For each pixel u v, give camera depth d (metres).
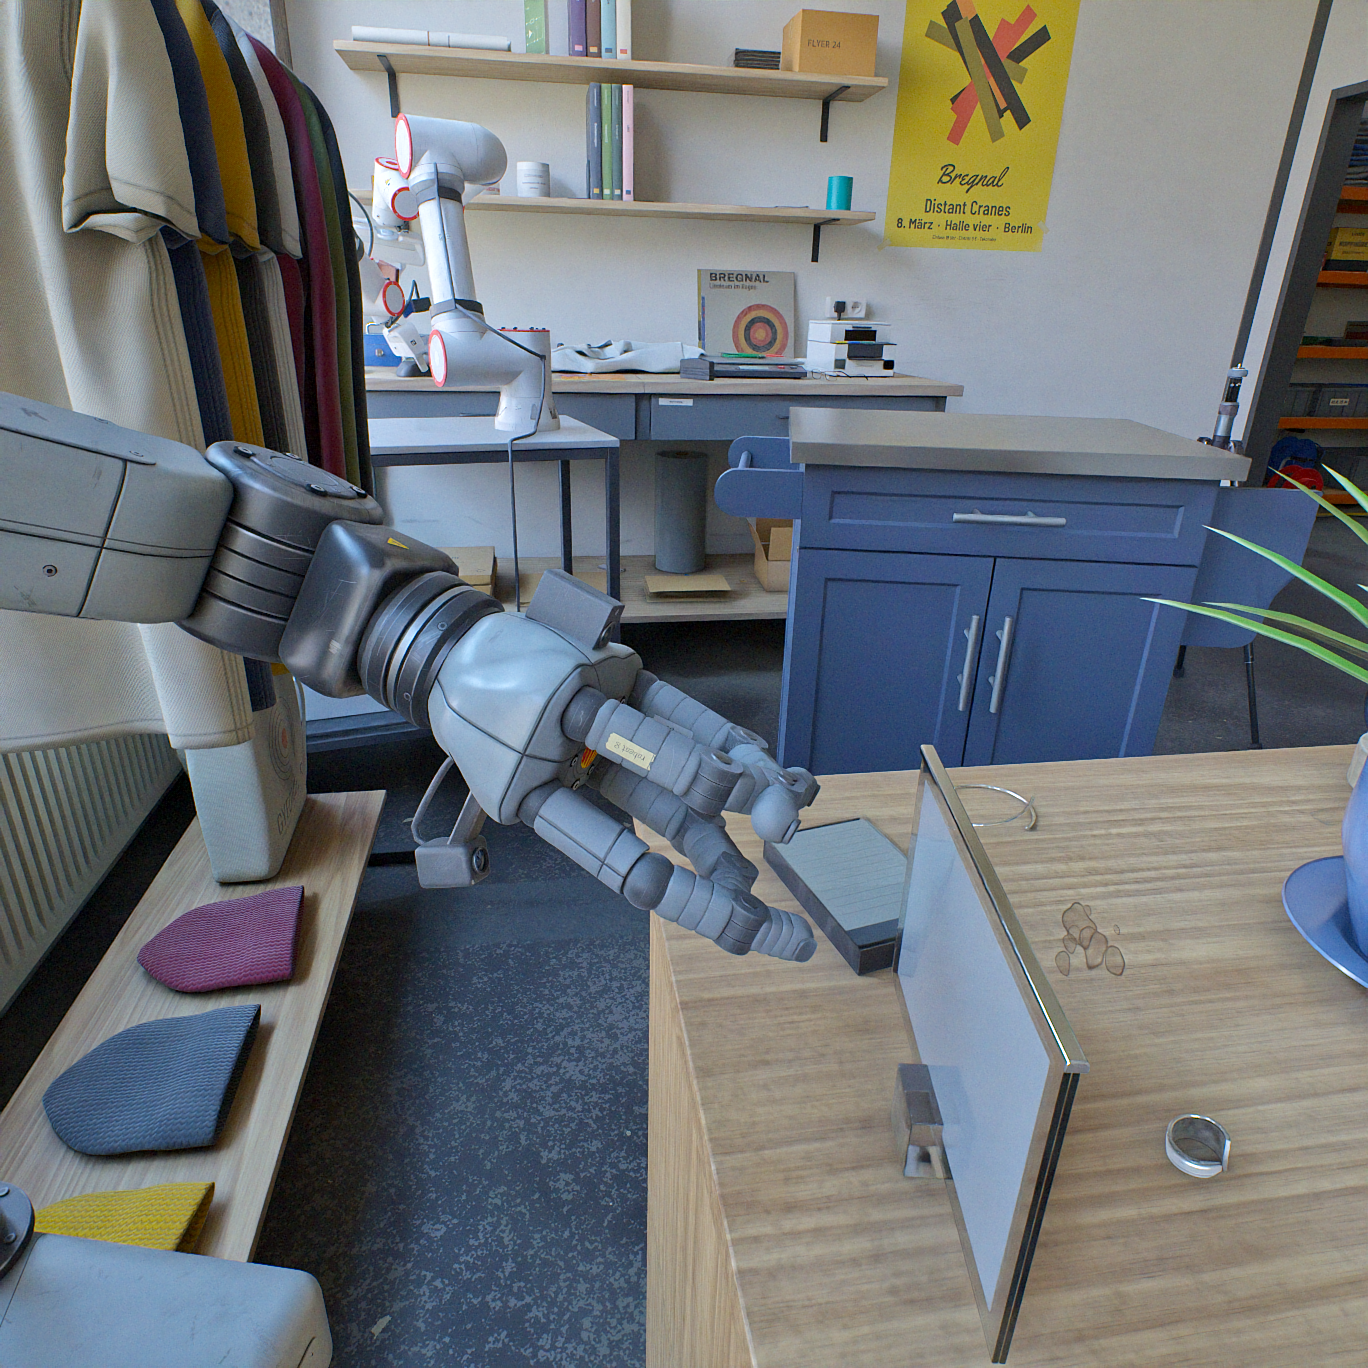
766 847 0.528
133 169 0.650
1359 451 6.064
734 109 2.878
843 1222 0.322
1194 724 2.608
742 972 0.443
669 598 2.843
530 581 2.960
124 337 0.703
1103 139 3.091
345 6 2.619
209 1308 0.494
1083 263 3.242
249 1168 1.011
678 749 0.304
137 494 0.300
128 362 0.708
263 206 0.899
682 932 0.470
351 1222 1.142
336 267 1.196
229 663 0.815
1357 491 0.470
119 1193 0.955
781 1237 0.317
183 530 0.320
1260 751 0.684
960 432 1.396
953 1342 0.286
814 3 2.802
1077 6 2.920
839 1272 0.306
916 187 3.054
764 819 0.299
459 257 1.880
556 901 1.764
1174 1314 0.295
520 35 2.713
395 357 2.685
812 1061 0.391
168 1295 0.499
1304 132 4.550
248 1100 1.097
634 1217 1.157
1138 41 2.990
